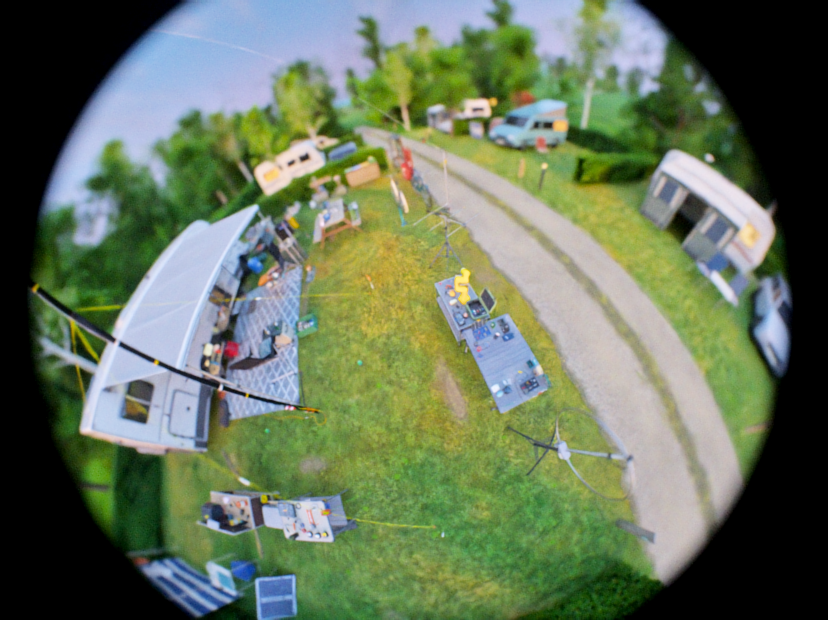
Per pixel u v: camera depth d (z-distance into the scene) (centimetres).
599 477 145.6
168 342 135.1
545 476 173.7
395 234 505.9
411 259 440.4
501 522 153.4
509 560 116.5
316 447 252.0
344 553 150.0
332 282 451.3
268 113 2900.9
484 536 146.4
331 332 371.0
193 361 279.8
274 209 779.5
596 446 171.7
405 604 93.5
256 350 383.2
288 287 480.8
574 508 133.5
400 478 213.5
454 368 289.8
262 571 112.7
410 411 266.1
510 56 825.0
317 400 297.7
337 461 236.8
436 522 170.3
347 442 252.4
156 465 201.8
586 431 188.0
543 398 233.9
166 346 131.8
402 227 520.7
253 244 549.3
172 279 208.2
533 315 308.7
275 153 577.9
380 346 334.5
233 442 264.3
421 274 408.9
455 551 140.6
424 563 134.8
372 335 350.1
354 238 538.8
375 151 728.5
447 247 380.3
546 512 144.5
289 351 364.2
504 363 211.2
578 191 511.4
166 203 638.5
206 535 133.8
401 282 407.1
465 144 968.2
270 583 87.9
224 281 426.3
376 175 772.5
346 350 342.0
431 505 185.6
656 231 343.6
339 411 282.1
